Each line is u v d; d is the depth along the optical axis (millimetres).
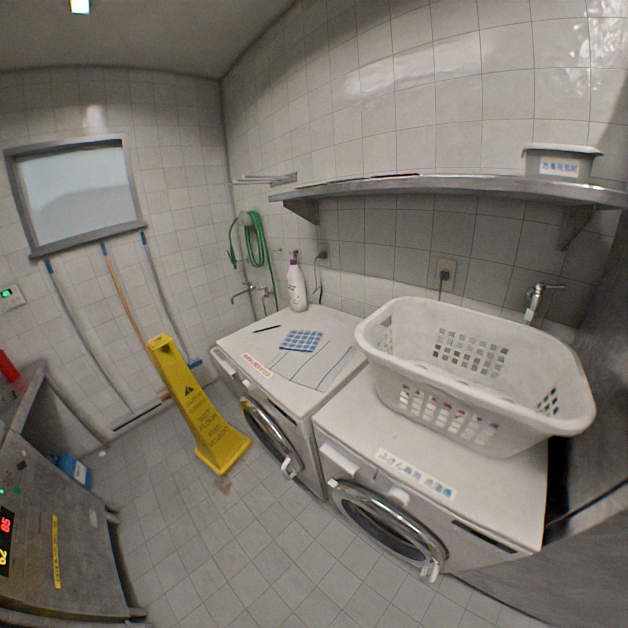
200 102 1056
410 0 350
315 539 785
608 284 340
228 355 829
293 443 737
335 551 733
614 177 287
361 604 524
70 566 272
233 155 1308
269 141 1036
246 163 1247
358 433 502
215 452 1057
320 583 607
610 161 279
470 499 321
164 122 956
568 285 470
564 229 428
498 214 545
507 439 330
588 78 220
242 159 1258
